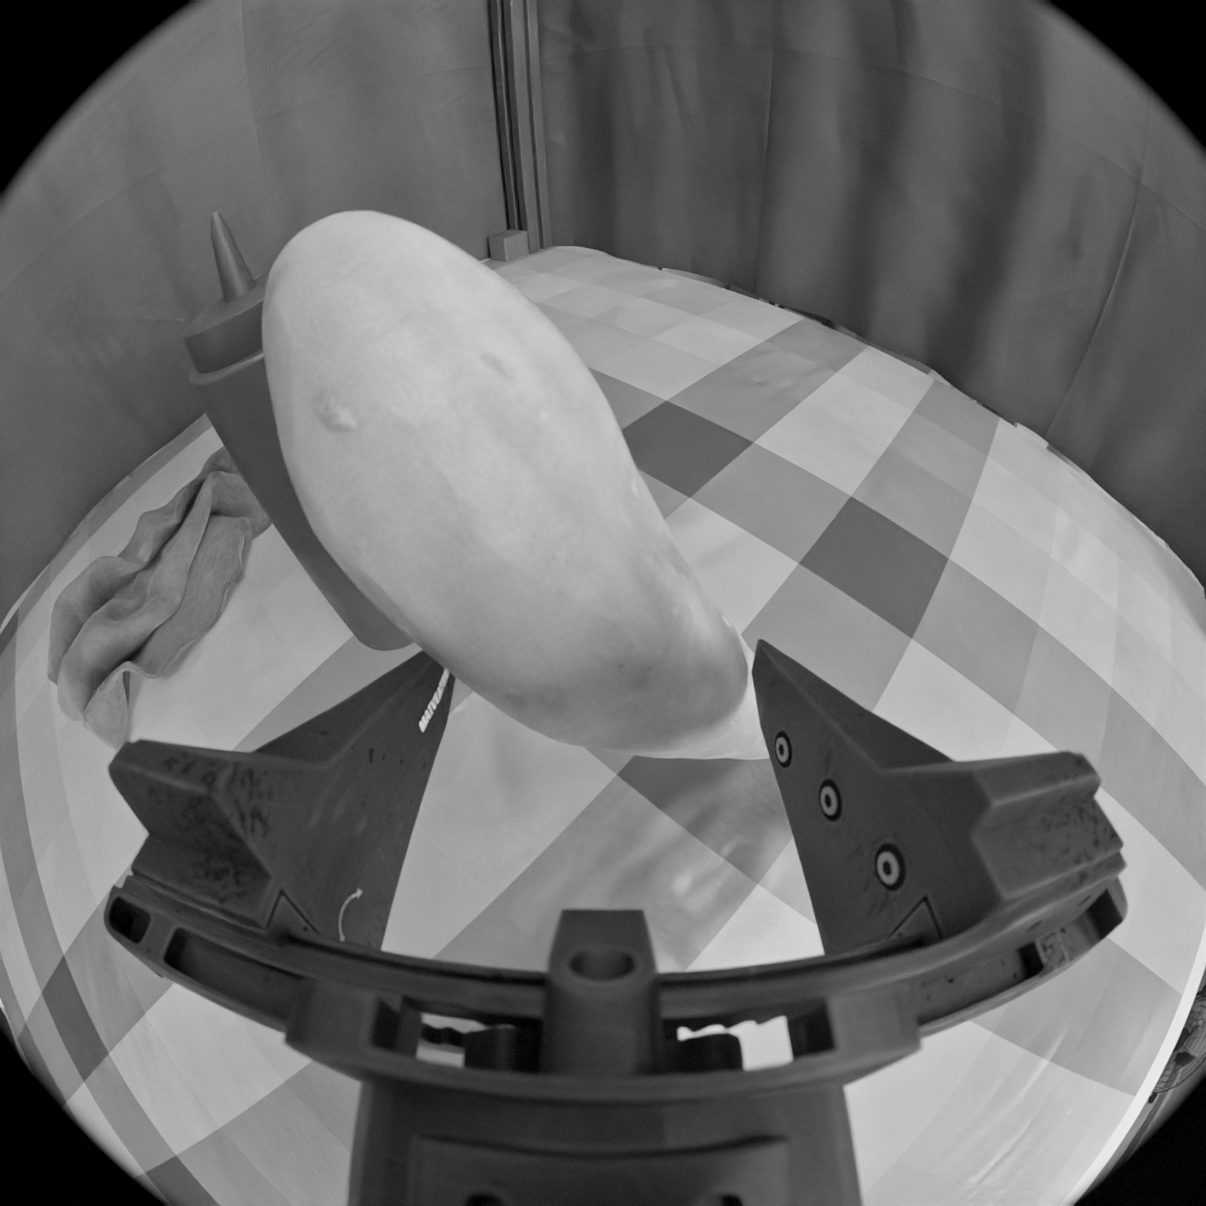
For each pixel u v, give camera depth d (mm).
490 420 66
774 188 368
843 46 202
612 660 90
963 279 318
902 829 66
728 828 194
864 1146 104
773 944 166
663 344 405
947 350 379
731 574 265
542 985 54
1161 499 271
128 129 112
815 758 94
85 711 174
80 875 149
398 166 396
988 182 230
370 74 270
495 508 69
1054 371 306
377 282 58
